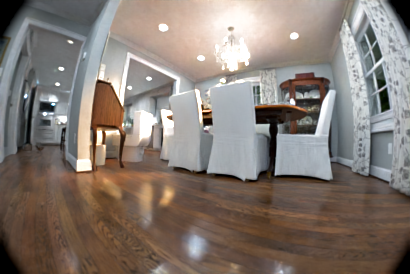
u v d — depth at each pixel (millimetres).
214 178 1405
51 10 1015
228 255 379
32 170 890
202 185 1159
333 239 369
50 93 3831
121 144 1615
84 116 1197
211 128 4163
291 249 374
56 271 182
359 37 1166
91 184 900
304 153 1317
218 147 1521
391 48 512
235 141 1409
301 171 1324
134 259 325
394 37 429
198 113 1593
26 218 306
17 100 1407
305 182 1181
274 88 3130
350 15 1091
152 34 2254
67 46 2033
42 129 3692
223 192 999
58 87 4006
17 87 1362
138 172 1468
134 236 436
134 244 393
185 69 3772
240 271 309
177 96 1699
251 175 1265
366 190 757
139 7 1572
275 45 2432
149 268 302
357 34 1151
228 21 1952
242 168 1341
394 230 260
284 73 3074
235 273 303
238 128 1381
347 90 1826
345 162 1963
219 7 1664
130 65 3361
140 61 2716
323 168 1185
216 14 1812
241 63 3325
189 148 1706
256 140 1379
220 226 557
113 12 1249
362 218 437
